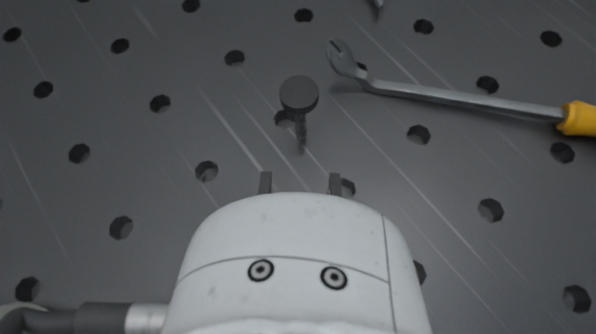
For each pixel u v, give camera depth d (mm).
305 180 202
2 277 192
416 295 105
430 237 189
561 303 175
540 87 215
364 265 101
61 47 242
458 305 177
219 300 93
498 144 204
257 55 233
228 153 210
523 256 183
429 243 188
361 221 113
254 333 71
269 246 102
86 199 205
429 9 239
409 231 190
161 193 204
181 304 100
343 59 202
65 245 196
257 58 232
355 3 243
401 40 231
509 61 223
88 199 204
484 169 200
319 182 202
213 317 89
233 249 105
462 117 211
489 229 189
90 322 109
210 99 223
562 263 181
